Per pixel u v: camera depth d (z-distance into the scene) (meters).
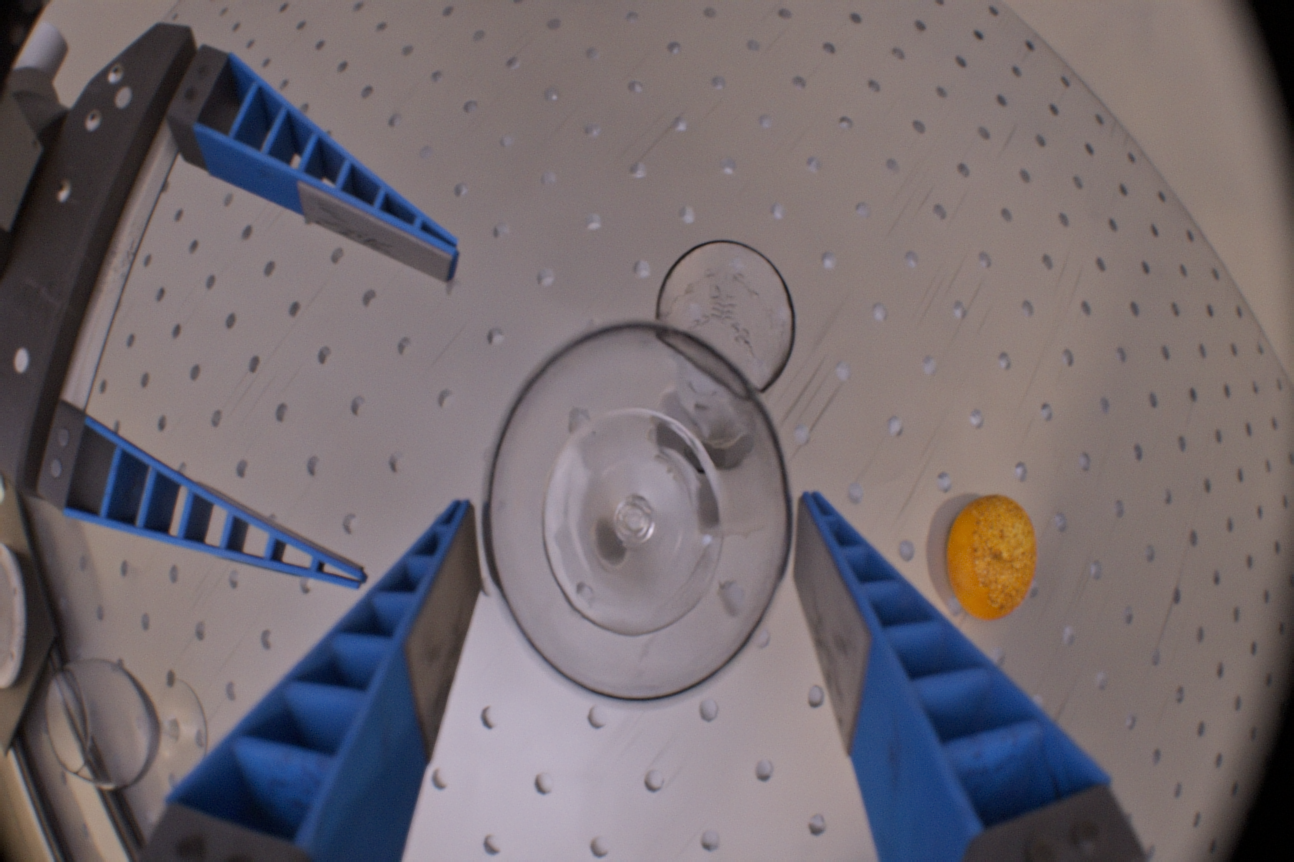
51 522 0.463
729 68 0.534
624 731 0.403
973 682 0.081
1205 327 0.445
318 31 0.587
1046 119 0.512
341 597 0.434
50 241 0.126
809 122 0.515
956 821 0.060
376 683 0.086
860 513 0.430
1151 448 0.421
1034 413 0.438
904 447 0.439
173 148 0.160
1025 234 0.479
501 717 0.409
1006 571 0.376
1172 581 0.389
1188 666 0.367
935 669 0.095
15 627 0.398
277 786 0.072
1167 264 0.465
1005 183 0.493
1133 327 0.451
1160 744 0.354
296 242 0.516
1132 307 0.463
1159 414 0.428
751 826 0.380
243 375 0.486
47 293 0.124
